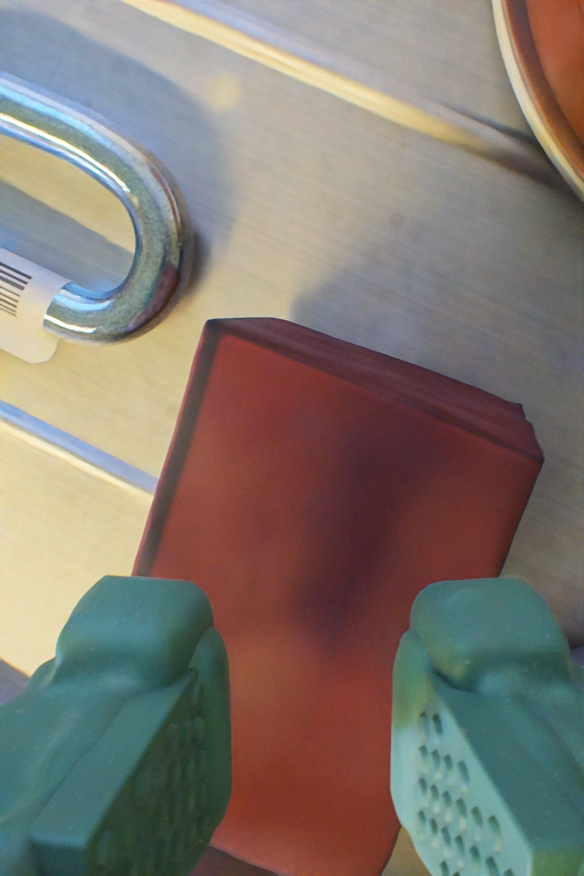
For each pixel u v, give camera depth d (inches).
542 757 3.29
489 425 5.05
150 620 3.85
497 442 4.76
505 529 4.82
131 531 7.49
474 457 4.78
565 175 5.93
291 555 5.08
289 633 5.15
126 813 3.19
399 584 4.98
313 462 4.96
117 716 3.59
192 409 5.05
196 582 5.21
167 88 6.89
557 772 3.22
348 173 6.74
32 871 2.88
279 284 6.96
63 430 7.47
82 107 6.65
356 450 4.90
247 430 5.00
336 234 6.82
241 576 5.15
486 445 4.76
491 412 5.64
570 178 5.83
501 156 6.47
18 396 7.50
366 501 4.94
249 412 4.98
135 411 7.33
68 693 3.83
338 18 6.59
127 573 7.55
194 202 6.98
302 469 4.98
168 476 5.15
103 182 6.68
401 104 6.53
